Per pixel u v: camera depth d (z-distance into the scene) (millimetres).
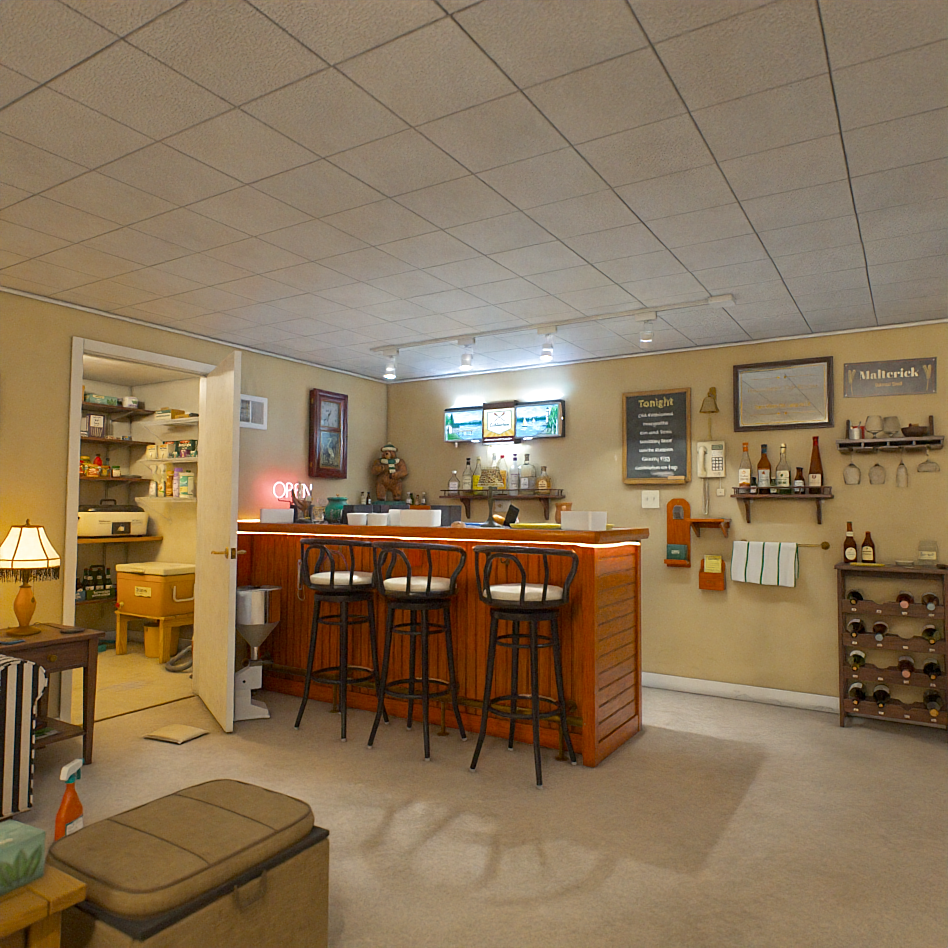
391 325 4065
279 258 2976
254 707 3852
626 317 3864
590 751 3170
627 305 3633
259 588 3919
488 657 3141
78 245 2843
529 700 3495
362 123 1923
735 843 2455
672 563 4472
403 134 1980
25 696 2495
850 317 3835
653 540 4641
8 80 1738
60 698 3570
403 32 1553
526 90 1766
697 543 4491
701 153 2074
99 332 3793
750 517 4330
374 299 3556
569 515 3375
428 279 3239
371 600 3777
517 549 2976
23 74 1713
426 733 3262
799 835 2518
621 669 3507
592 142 2016
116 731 3627
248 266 3078
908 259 2942
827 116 1875
